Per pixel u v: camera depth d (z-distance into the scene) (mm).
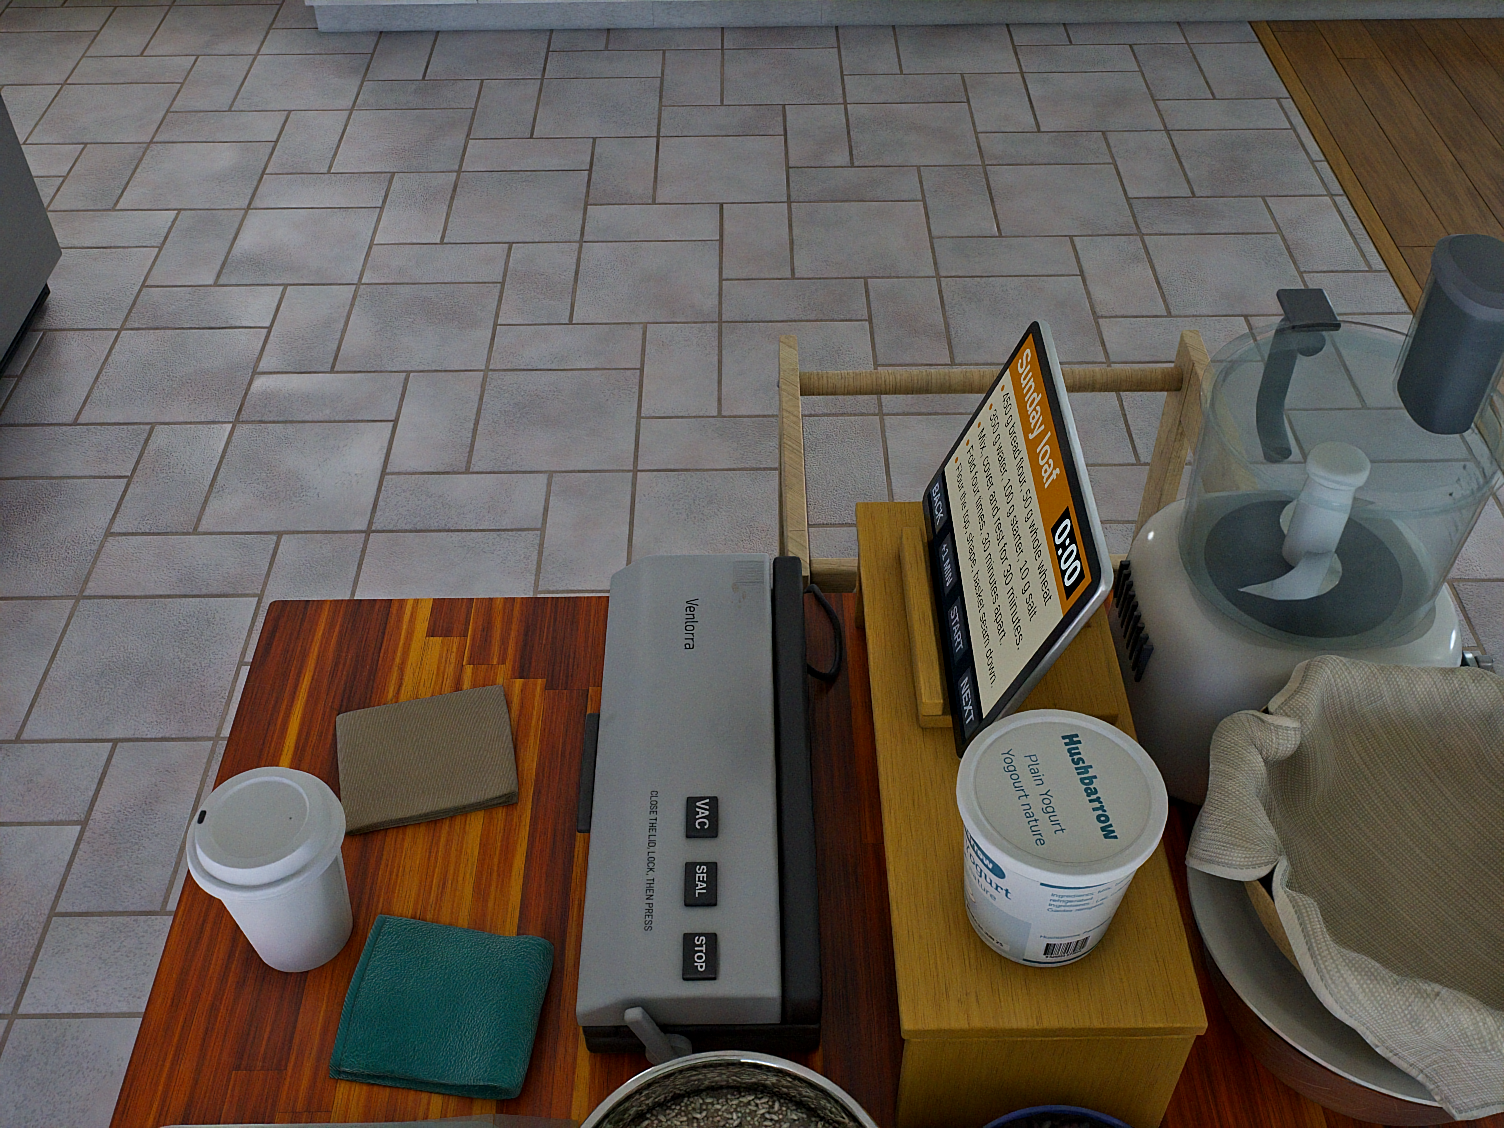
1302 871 868
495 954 938
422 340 3005
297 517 2632
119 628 2444
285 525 2618
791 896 915
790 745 999
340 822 911
